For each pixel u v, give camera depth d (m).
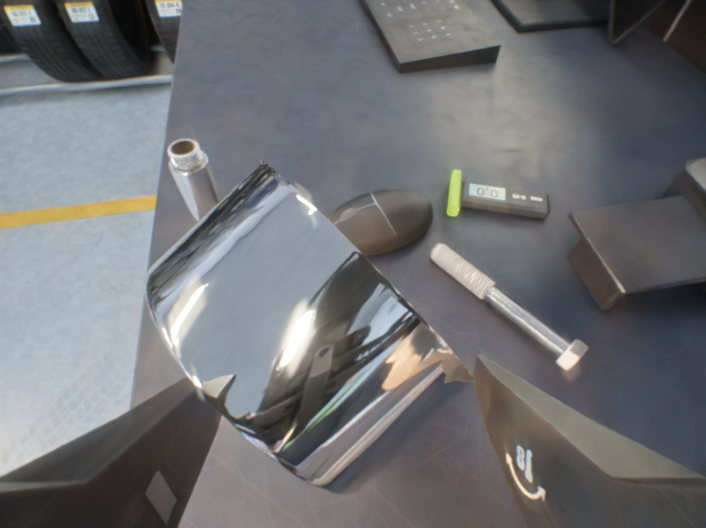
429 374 0.104
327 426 0.098
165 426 0.088
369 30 0.600
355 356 0.095
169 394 0.097
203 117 0.471
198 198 0.286
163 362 0.298
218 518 0.242
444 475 0.257
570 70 0.542
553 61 0.555
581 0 0.641
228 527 0.239
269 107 0.484
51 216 1.587
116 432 0.081
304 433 0.096
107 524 0.072
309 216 0.098
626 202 0.400
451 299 0.333
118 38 1.755
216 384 0.093
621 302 0.333
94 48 1.758
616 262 0.294
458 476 0.257
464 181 0.395
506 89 0.513
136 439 0.078
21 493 0.055
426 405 0.111
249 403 0.093
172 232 0.370
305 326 0.094
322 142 0.447
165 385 0.288
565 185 0.413
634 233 0.310
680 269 0.291
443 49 0.533
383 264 0.352
